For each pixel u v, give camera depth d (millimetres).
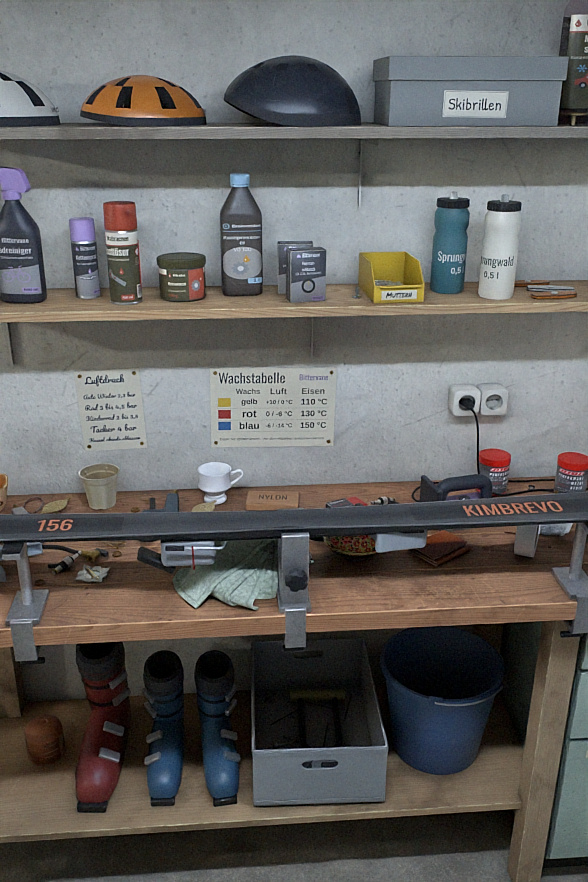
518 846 1953
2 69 1659
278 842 2118
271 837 2132
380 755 1857
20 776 1990
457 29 1699
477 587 1640
